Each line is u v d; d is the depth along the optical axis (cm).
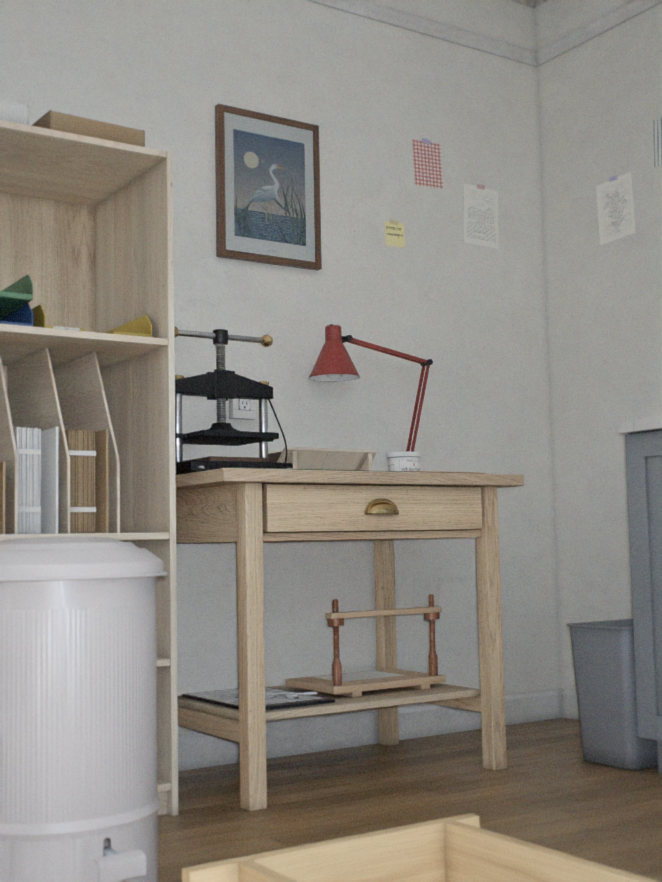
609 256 365.3
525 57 392.5
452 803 254.8
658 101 350.5
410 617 345.5
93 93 303.2
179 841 226.7
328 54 347.3
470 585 359.6
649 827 229.9
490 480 294.2
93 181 278.1
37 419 261.8
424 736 343.4
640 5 356.4
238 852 217.6
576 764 296.1
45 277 289.6
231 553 313.8
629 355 356.9
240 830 234.5
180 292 312.2
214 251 319.3
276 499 261.8
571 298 378.9
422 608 302.2
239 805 257.2
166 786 248.5
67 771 170.6
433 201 365.3
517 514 373.2
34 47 295.2
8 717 171.0
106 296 290.1
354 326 343.6
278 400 326.5
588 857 209.1
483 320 372.5
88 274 296.1
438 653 350.2
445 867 144.6
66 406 278.5
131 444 273.6
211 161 321.3
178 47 318.7
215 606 309.6
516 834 226.7
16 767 170.1
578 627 300.6
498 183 381.7
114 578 175.1
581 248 375.8
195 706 282.0
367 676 304.8
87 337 247.6
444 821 145.7
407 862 141.4
